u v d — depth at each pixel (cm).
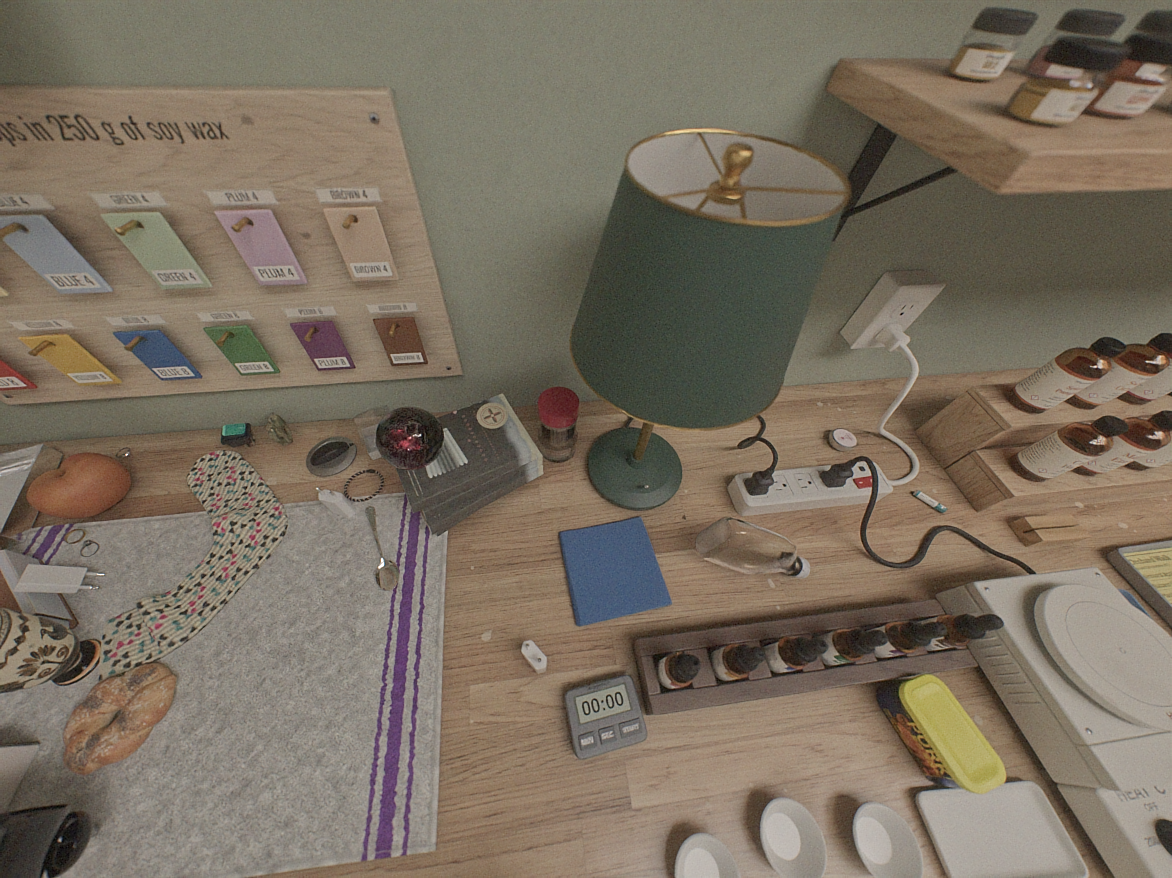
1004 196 49.3
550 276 50.5
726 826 39.3
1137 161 24.5
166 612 47.2
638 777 41.2
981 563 55.8
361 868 36.9
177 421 63.4
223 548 52.8
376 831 38.0
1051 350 76.5
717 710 44.8
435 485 50.6
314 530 55.3
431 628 48.5
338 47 31.8
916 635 41.3
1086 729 38.8
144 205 37.4
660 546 55.8
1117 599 44.4
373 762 41.0
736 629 46.5
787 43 34.9
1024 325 69.6
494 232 45.1
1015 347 74.4
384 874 36.7
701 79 36.2
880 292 57.2
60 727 41.9
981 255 56.2
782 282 27.0
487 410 57.6
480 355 59.8
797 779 41.5
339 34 31.2
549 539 56.0
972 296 62.4
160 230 38.0
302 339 49.9
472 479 51.7
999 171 24.9
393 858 37.3
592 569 53.0
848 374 74.8
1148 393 56.3
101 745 39.0
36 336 45.6
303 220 40.2
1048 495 58.3
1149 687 39.4
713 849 37.4
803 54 35.7
